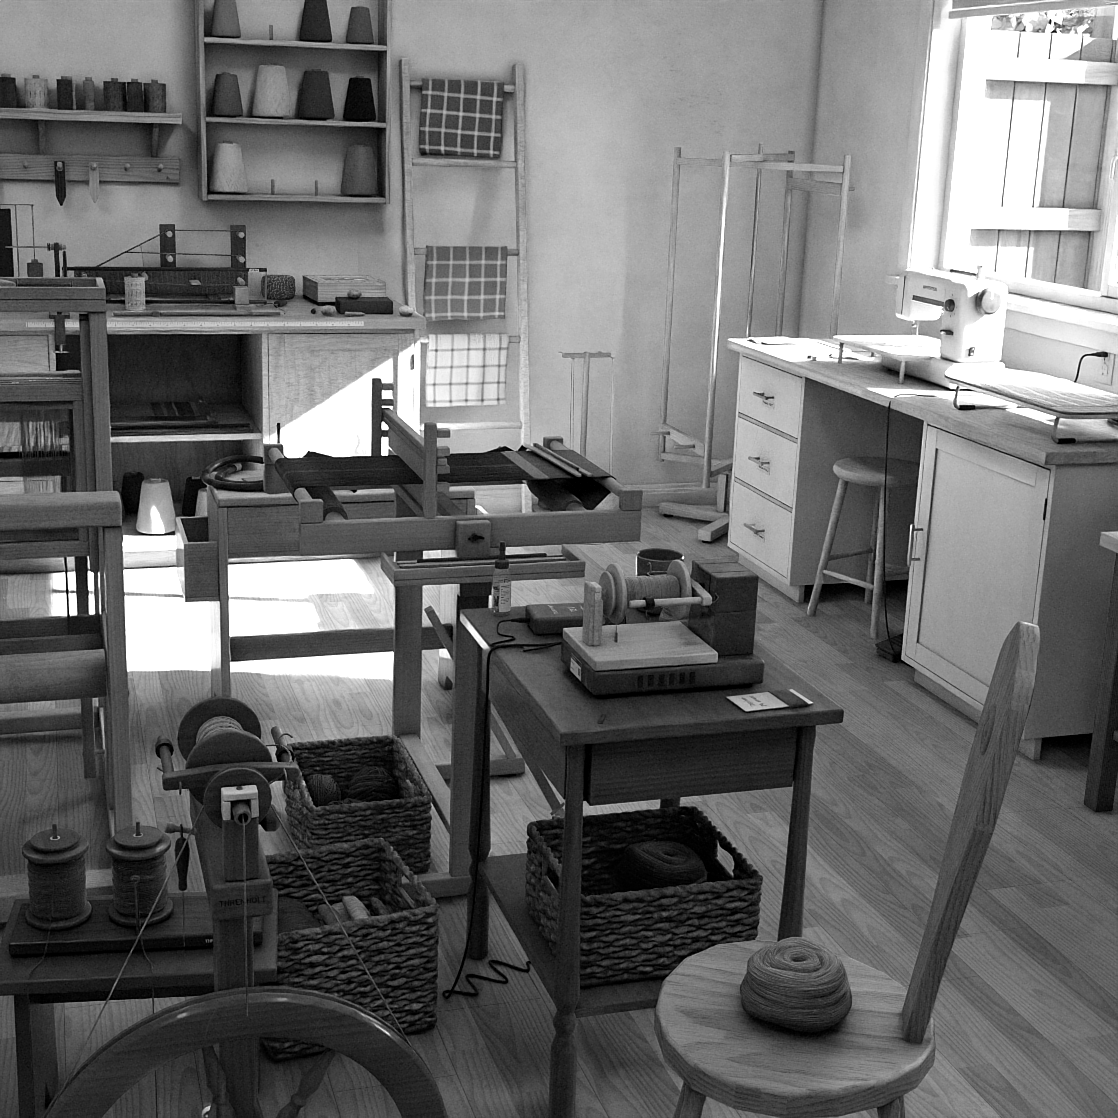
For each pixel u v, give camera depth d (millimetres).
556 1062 2349
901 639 4531
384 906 2697
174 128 5331
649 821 2663
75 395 3000
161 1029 1624
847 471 4670
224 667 3745
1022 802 3584
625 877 2557
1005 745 1698
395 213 5616
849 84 5710
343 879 2781
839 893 3130
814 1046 1840
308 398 5101
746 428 5224
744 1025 1877
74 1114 1620
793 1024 1846
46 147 5231
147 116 5148
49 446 3208
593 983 2396
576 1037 2610
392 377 5162
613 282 5915
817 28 5890
